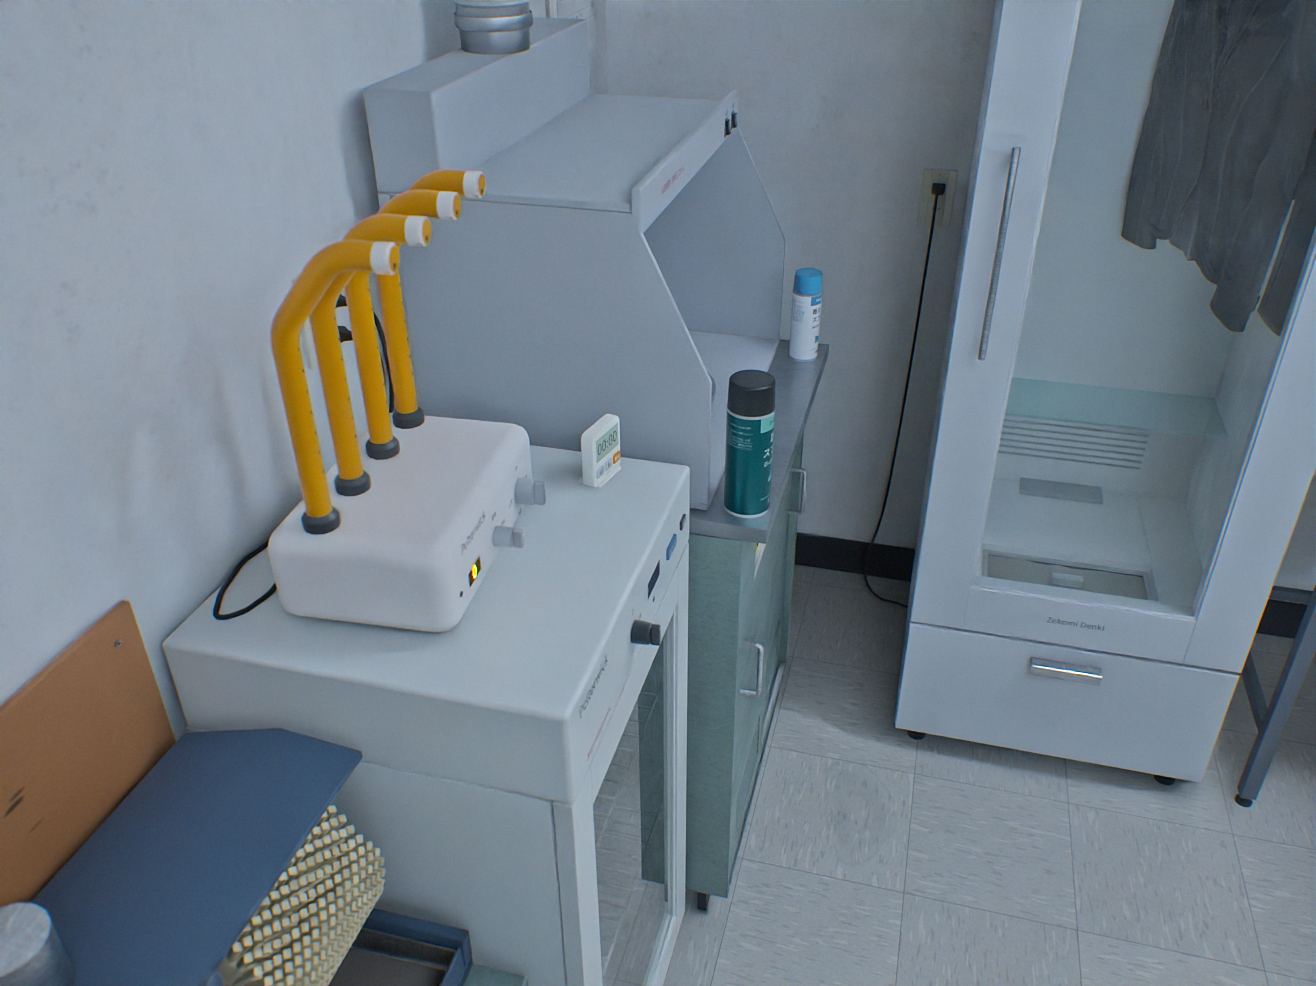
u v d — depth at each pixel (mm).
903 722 2326
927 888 2062
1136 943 1961
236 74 1196
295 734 1128
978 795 2259
